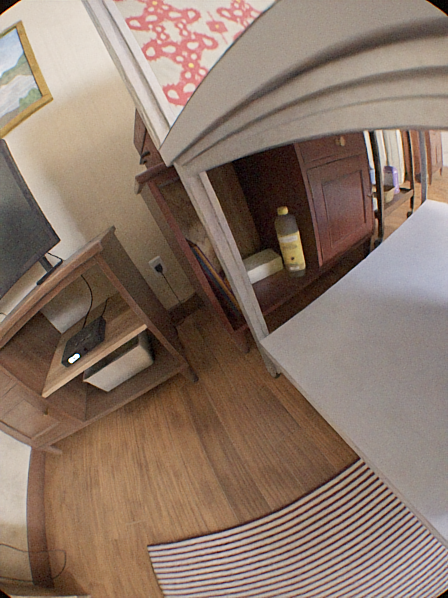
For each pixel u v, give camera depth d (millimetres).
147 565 245
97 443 664
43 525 314
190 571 227
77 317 863
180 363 686
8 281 445
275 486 393
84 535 319
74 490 485
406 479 160
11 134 352
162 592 165
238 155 138
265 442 503
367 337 393
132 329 556
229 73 69
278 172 595
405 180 1512
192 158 215
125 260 680
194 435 595
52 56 232
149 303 678
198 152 190
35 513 334
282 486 386
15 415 455
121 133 595
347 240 733
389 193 827
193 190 291
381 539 163
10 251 412
